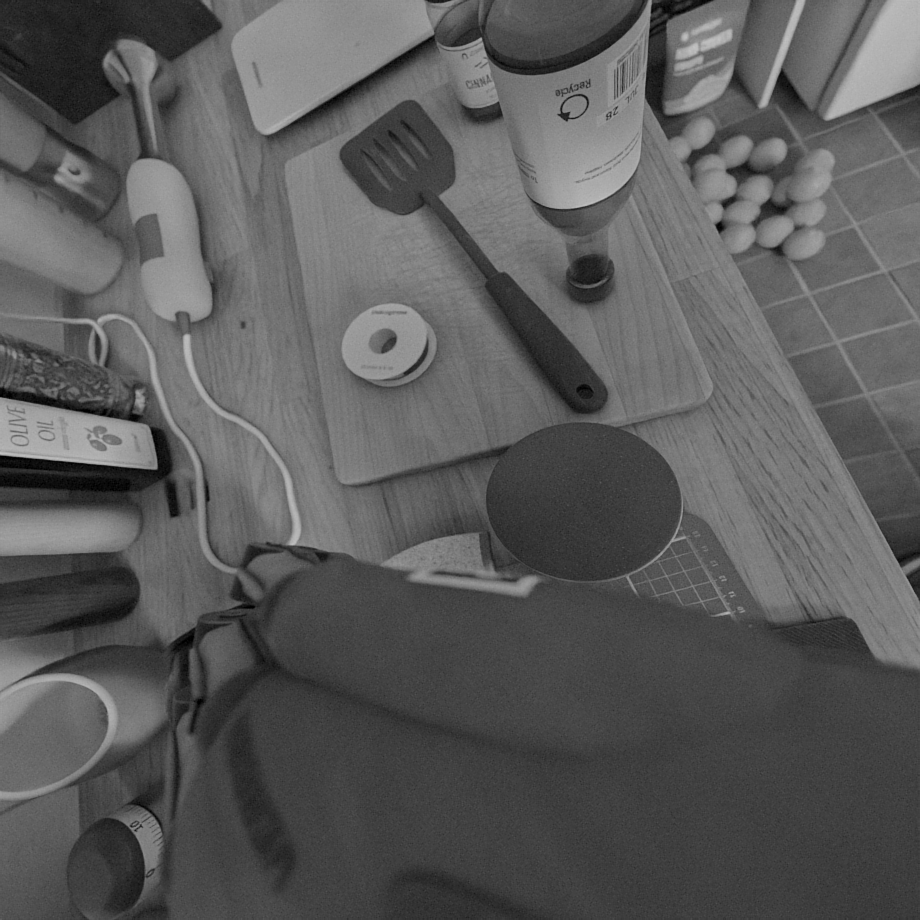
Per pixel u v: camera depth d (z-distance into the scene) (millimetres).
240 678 67
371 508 326
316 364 342
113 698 304
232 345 402
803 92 1101
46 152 441
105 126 539
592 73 125
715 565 246
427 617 51
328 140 409
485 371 294
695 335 274
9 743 306
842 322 1031
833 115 1057
